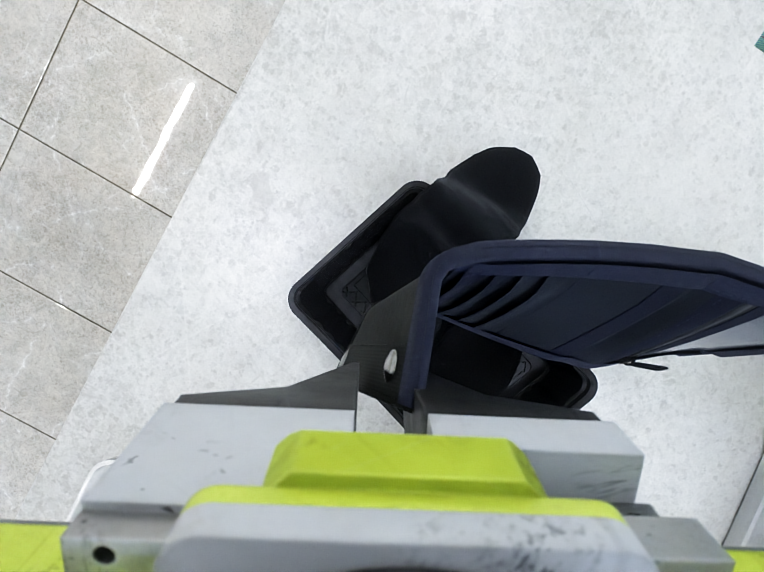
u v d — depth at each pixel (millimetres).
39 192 1047
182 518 52
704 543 66
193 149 1031
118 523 64
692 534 68
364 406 327
